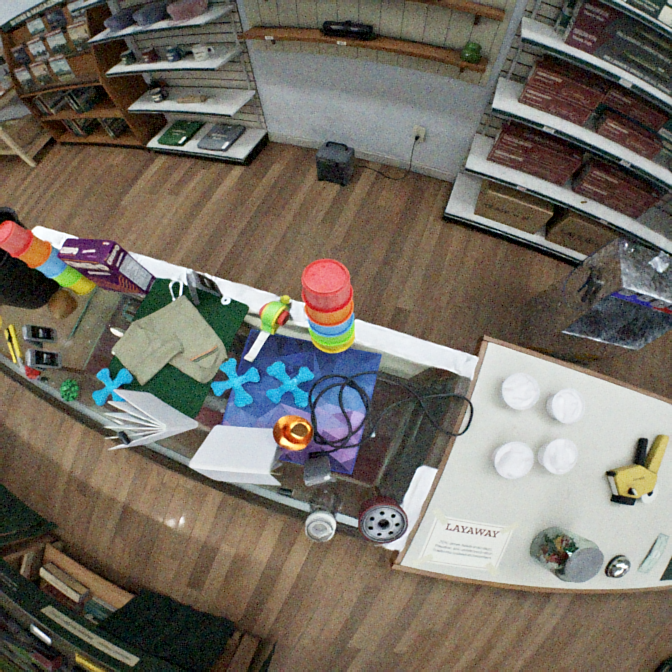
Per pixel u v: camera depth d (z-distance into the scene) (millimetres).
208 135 2049
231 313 843
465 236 1976
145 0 1018
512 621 1334
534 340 1617
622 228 1450
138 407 629
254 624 1359
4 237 546
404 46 1142
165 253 1956
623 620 1239
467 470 765
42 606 757
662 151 1080
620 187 1322
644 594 1291
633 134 1007
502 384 801
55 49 1222
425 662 1268
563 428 788
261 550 1496
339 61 1409
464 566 694
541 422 794
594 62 735
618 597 1314
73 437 1642
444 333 1809
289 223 2002
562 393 768
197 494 1575
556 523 717
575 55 736
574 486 743
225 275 1908
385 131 1849
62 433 1646
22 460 1585
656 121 951
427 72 1339
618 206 1445
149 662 755
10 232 547
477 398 814
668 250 1420
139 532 1501
